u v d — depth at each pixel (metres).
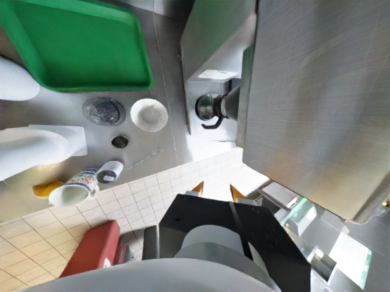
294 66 0.114
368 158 0.085
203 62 0.278
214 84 0.489
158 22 0.366
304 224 2.574
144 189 1.495
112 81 0.354
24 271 1.126
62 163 0.359
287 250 0.068
